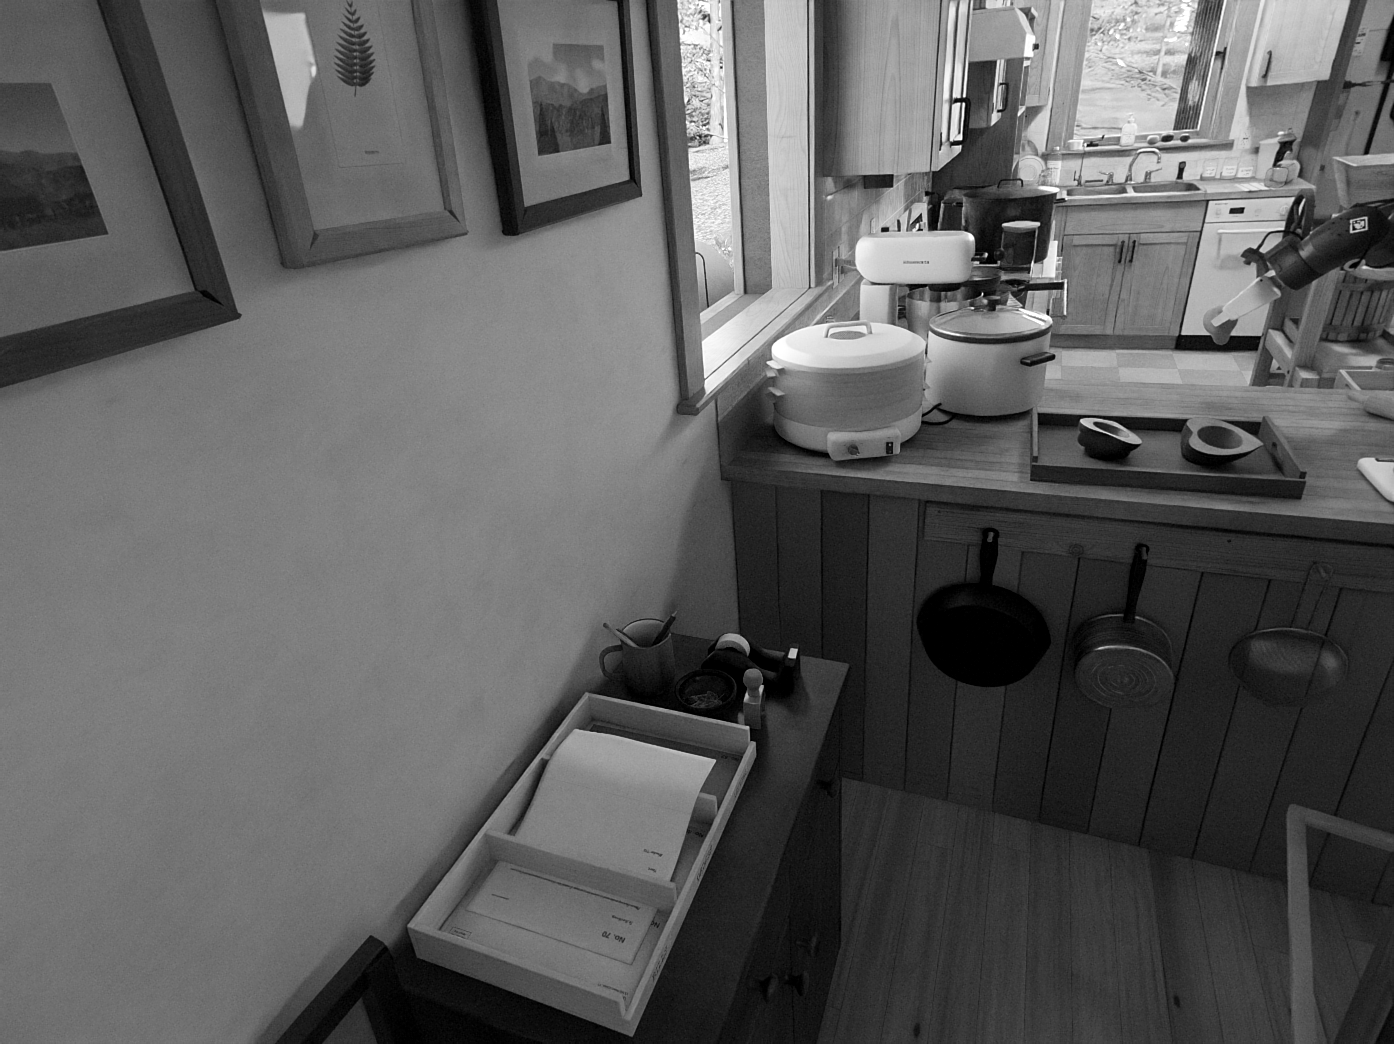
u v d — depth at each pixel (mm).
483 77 917
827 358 1703
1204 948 1708
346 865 870
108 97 556
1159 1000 1621
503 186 968
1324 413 1806
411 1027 866
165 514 645
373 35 759
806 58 2087
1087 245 4984
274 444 729
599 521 1310
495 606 1068
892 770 2099
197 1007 725
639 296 1356
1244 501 1485
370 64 760
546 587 1181
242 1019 771
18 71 511
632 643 1256
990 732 1935
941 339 1896
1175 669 1697
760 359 1980
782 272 2352
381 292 826
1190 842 1871
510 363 1041
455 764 1026
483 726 1073
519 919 944
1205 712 1716
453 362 939
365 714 870
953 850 1951
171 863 685
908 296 2297
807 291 2309
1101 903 1808
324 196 731
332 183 737
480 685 1056
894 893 1860
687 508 1657
